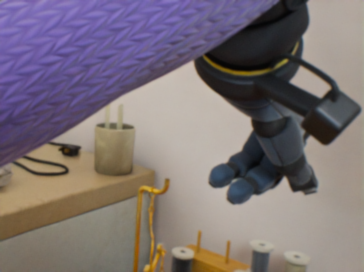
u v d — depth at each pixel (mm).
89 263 775
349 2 631
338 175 667
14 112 192
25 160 878
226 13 238
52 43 195
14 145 203
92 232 767
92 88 211
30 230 679
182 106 818
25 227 670
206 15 229
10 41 192
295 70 318
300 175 383
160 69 236
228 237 792
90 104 216
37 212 680
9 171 731
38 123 203
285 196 720
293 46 316
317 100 274
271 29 279
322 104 255
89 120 964
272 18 274
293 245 721
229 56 303
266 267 687
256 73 310
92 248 774
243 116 748
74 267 753
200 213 821
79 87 207
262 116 345
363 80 632
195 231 832
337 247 680
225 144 774
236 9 240
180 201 845
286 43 285
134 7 211
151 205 484
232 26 246
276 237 737
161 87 841
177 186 845
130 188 812
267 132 357
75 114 215
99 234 779
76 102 210
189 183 828
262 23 290
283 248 732
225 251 799
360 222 656
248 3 243
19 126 196
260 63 302
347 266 674
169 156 848
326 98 256
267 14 268
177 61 241
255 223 757
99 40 205
